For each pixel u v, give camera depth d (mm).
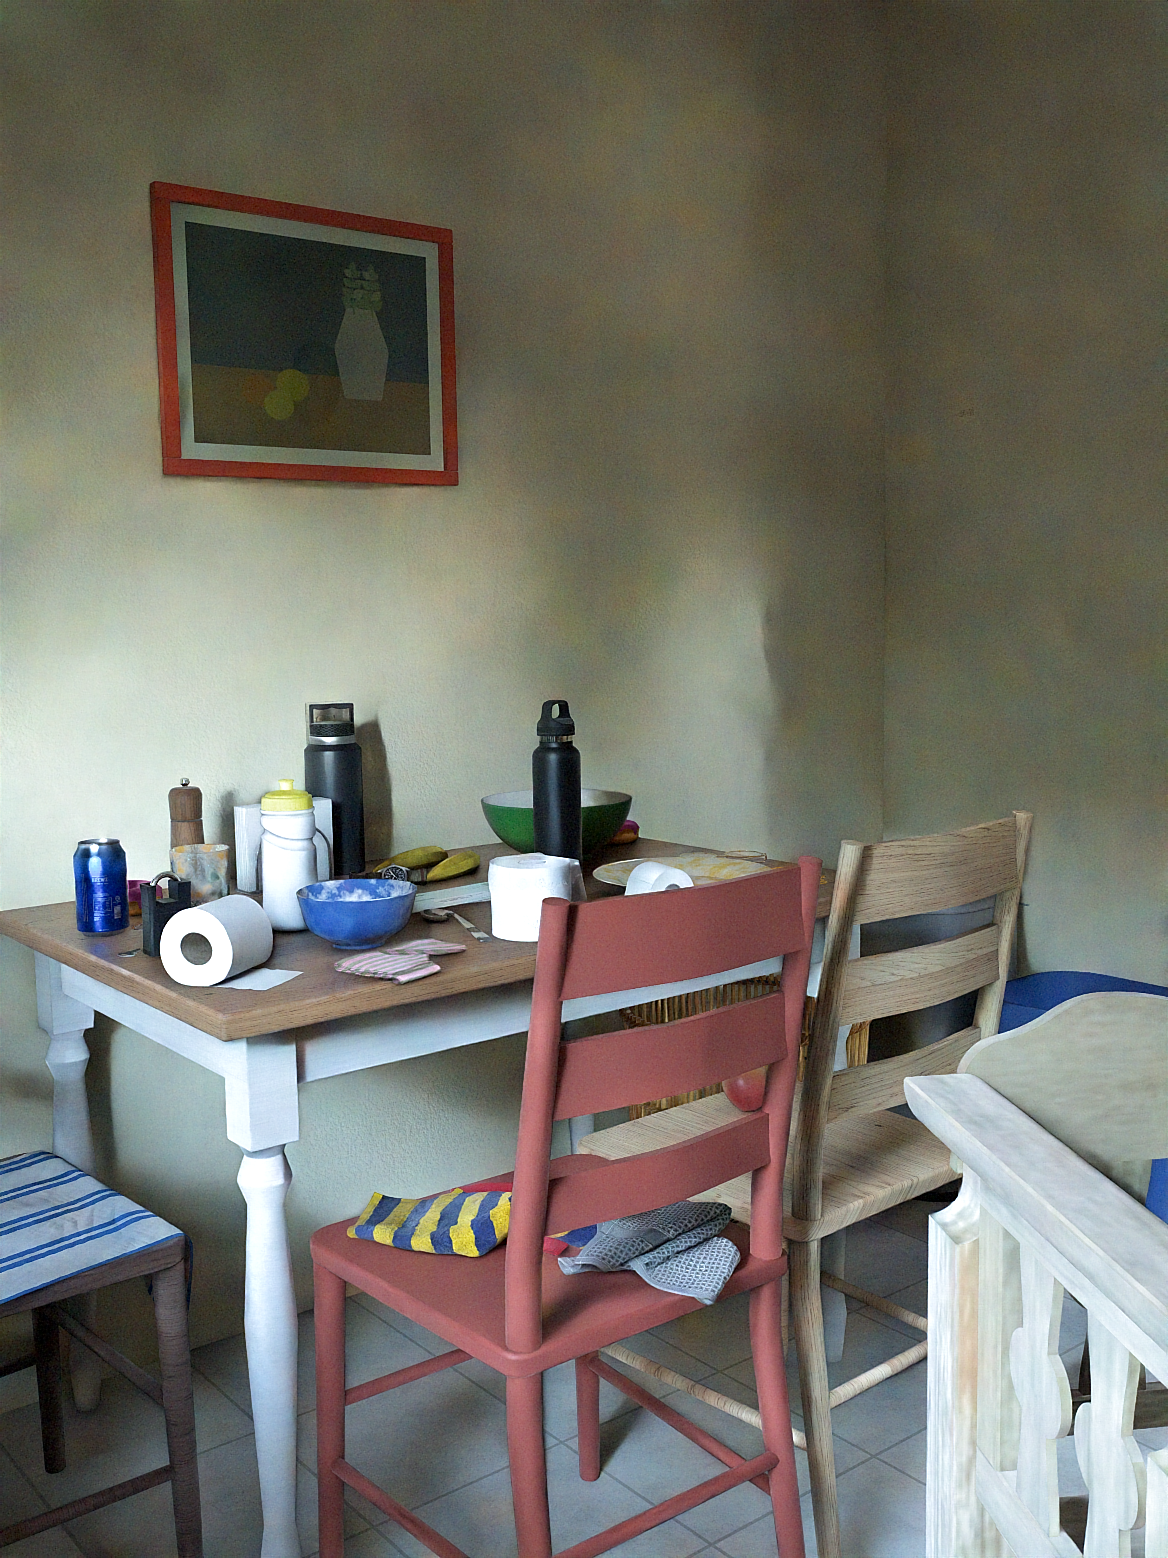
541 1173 1444
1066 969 3040
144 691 2292
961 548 3153
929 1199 2957
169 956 1718
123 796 2284
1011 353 3019
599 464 2800
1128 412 2833
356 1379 2323
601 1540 1543
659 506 2899
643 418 2857
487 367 2630
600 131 2742
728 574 3025
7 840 2182
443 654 2620
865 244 3197
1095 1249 905
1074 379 2915
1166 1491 874
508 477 2676
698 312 2922
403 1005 1802
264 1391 1722
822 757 3238
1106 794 2937
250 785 2413
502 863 1936
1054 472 2966
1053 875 3046
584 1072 1452
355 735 2524
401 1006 1800
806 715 3197
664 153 2839
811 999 3276
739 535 3036
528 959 1830
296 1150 2516
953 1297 1198
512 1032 1907
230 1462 2103
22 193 2125
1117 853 2929
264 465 2357
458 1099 2714
